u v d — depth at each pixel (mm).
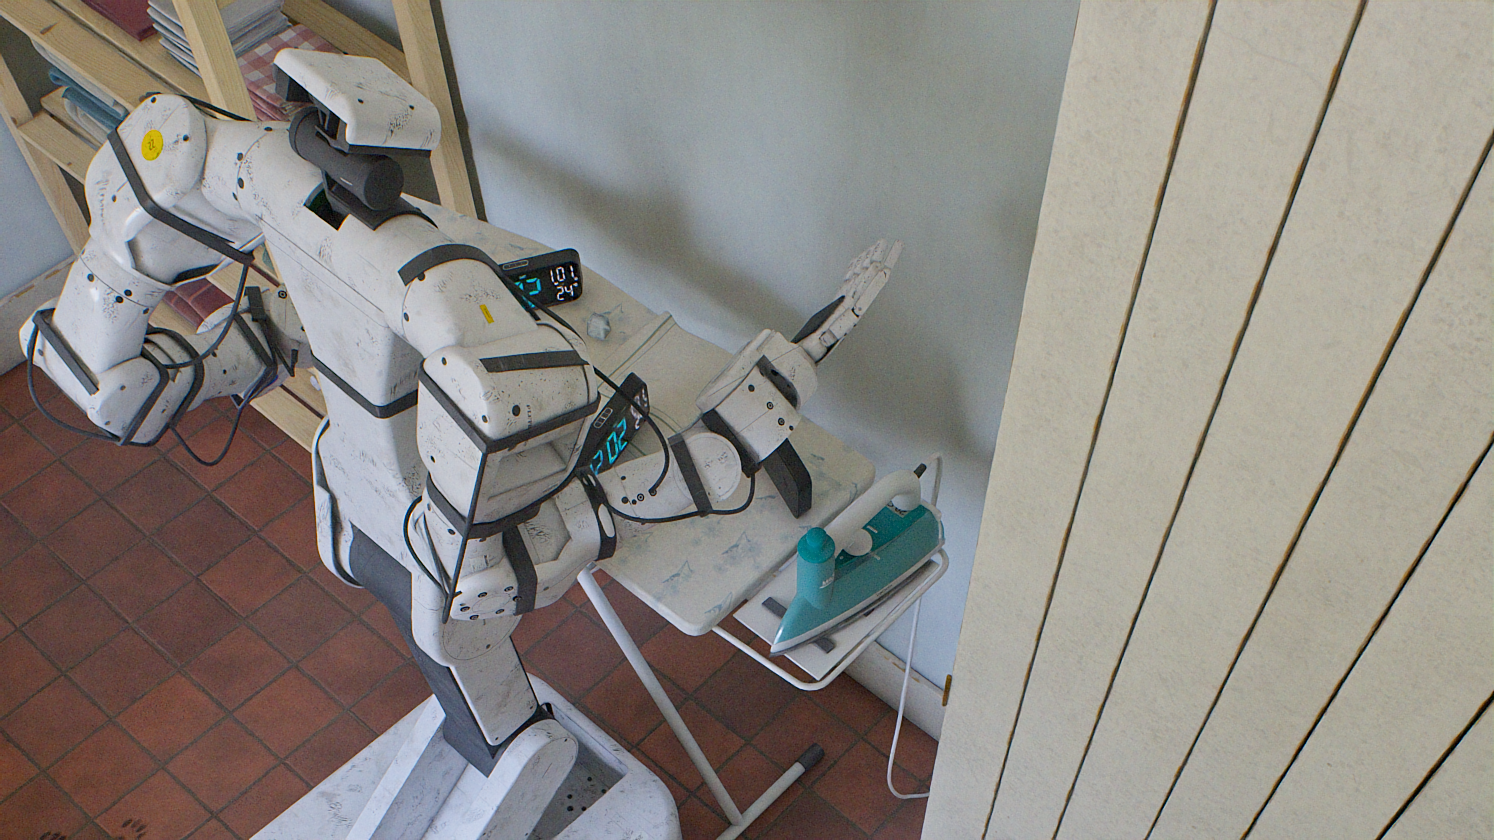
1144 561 1262
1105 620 1356
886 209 1923
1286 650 1215
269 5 2347
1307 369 1008
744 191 2103
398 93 1273
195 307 3024
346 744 2778
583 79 2188
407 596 1695
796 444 1984
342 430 1555
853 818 2711
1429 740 1172
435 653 1705
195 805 2712
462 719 2012
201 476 3087
